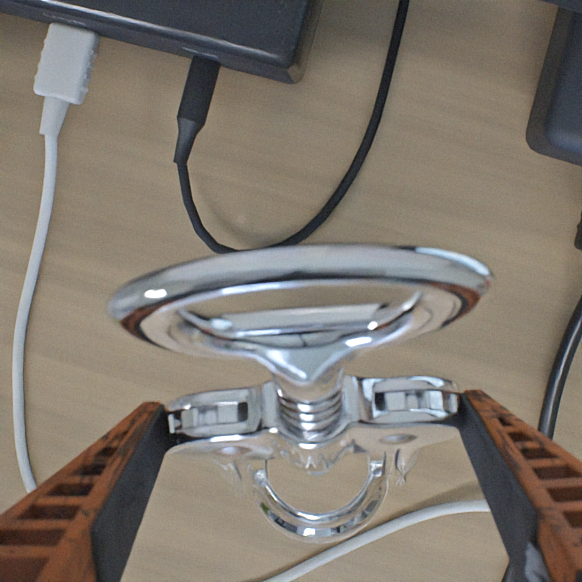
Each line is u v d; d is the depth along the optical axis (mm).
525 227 319
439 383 191
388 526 328
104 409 336
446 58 316
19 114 329
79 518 139
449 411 190
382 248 111
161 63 323
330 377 142
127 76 325
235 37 273
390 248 111
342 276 109
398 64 317
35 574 127
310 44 305
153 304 114
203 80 297
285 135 322
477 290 117
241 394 188
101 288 332
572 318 304
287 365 138
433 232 322
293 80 303
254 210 326
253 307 329
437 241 322
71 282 333
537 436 169
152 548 339
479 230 320
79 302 333
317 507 333
